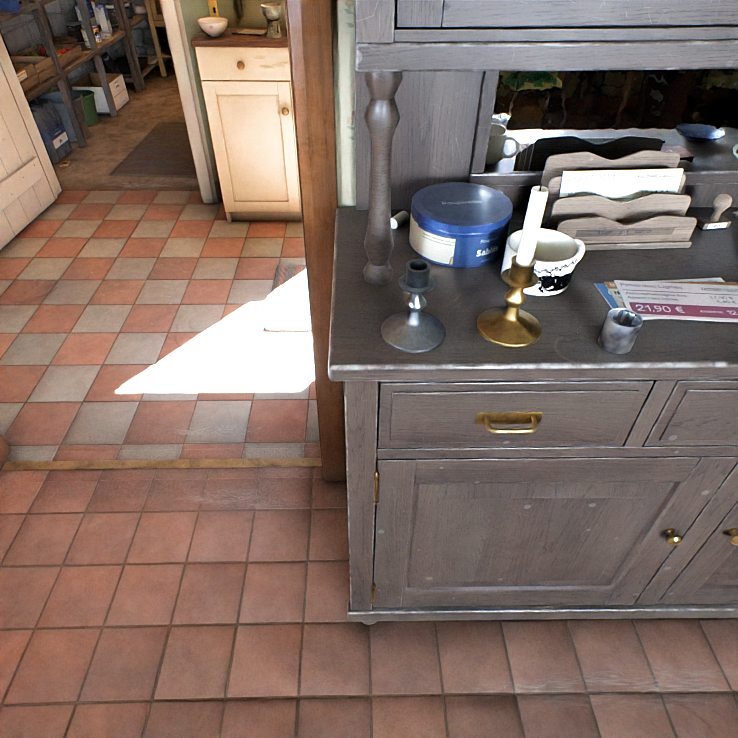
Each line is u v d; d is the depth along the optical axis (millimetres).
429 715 1213
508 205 914
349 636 1338
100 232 2862
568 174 941
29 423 1856
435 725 1199
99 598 1407
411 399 795
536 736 1186
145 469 1713
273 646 1320
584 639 1336
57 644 1324
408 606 1251
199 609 1386
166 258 2671
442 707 1225
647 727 1201
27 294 2431
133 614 1376
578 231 931
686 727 1202
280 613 1379
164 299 2410
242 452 1768
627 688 1257
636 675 1278
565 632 1348
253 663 1291
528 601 1244
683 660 1304
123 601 1401
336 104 968
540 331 773
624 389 793
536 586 1213
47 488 1659
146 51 5315
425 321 767
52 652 1310
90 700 1235
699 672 1285
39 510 1602
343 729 1193
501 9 614
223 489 1658
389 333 763
